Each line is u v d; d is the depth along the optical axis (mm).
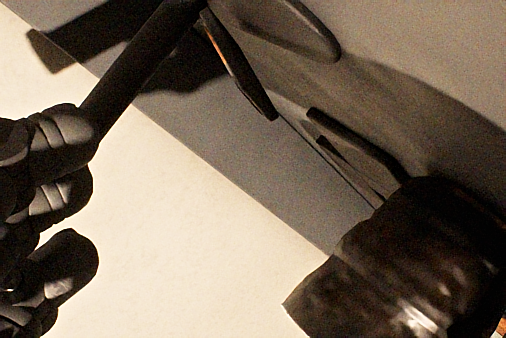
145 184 456
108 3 364
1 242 168
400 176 329
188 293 529
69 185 184
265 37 226
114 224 456
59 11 349
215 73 428
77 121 165
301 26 203
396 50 177
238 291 563
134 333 514
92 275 201
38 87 379
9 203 150
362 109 273
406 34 161
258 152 482
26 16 340
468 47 141
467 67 151
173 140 453
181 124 431
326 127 343
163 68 404
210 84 430
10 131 157
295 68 295
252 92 205
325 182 539
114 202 448
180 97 421
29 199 162
